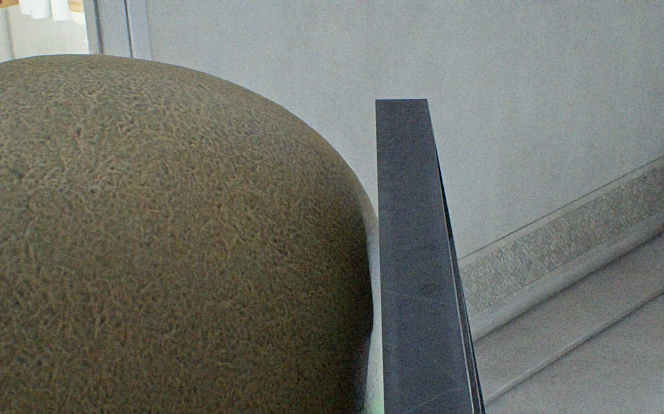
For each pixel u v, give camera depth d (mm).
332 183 109
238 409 96
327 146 114
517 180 4793
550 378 4492
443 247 82
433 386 67
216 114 105
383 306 75
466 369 69
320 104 3986
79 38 6548
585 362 4585
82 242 94
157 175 99
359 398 105
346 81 4054
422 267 79
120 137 100
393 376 68
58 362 92
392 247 82
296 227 103
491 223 4717
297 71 3893
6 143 97
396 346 70
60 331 92
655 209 5537
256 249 100
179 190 99
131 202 96
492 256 4747
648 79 5341
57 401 91
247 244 100
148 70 108
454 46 4411
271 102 114
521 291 4913
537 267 4968
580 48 4955
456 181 4532
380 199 89
